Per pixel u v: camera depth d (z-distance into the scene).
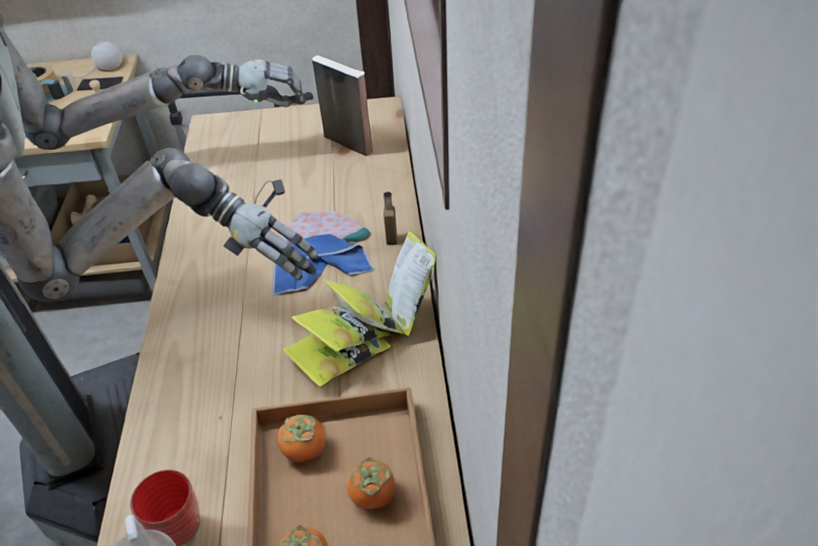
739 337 0.184
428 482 1.135
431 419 1.217
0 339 1.477
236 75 1.596
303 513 1.100
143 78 1.591
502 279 0.556
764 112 0.161
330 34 2.411
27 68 1.521
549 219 0.357
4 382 1.546
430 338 1.341
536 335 0.419
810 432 0.156
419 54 1.178
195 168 1.249
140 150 2.649
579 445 0.364
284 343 1.349
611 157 0.269
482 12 0.523
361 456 1.164
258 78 1.595
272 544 1.068
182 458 1.186
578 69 0.282
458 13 0.653
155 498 1.080
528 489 0.502
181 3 2.293
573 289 0.344
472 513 1.045
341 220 1.584
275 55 2.444
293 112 1.907
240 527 1.097
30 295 1.277
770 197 0.162
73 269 1.285
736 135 0.175
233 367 1.315
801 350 0.156
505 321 0.562
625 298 0.270
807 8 0.142
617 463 0.301
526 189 0.406
